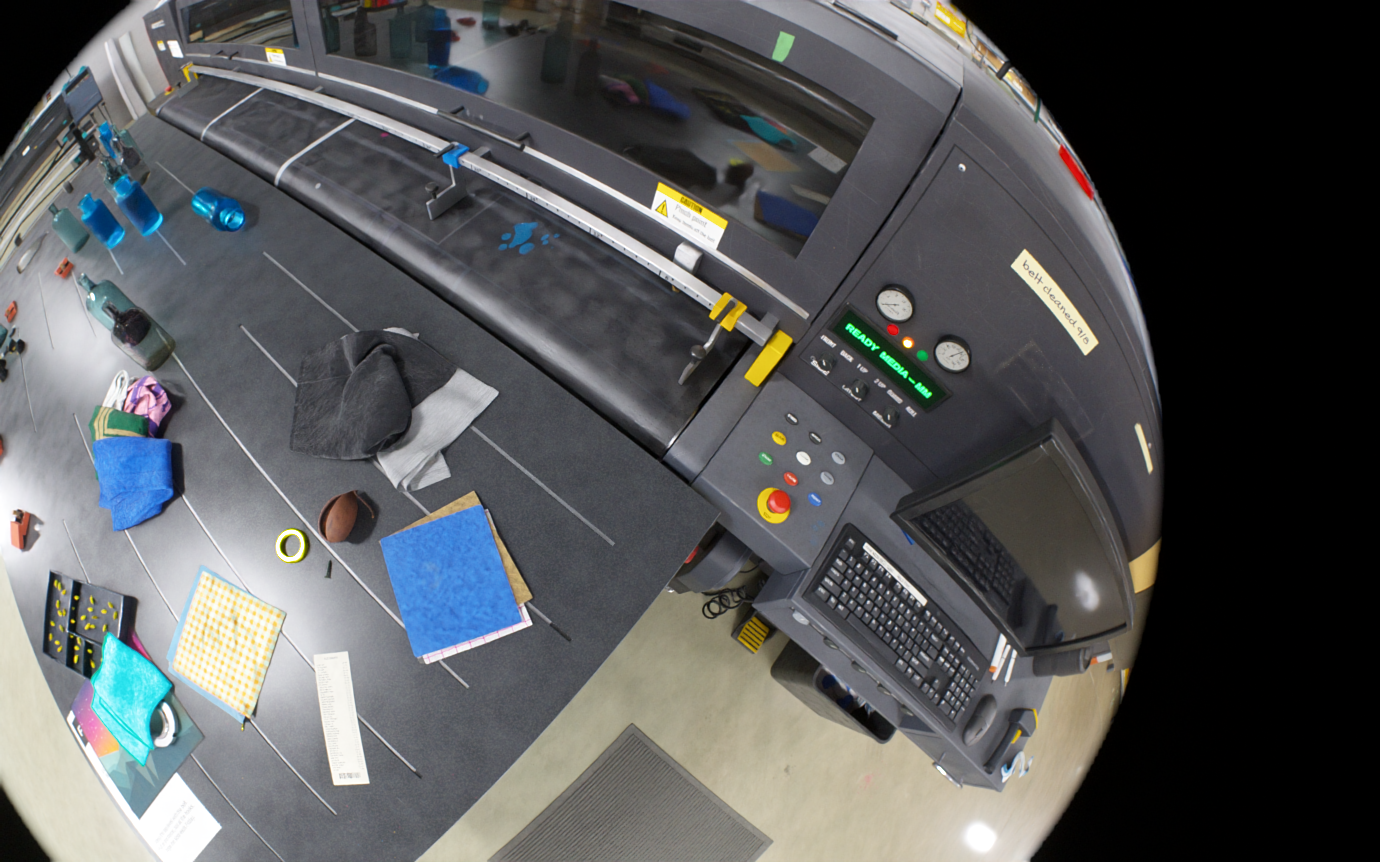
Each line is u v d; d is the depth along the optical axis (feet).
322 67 3.111
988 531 1.704
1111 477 1.149
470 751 2.145
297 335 2.915
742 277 2.380
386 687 2.244
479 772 2.110
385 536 2.492
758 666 5.009
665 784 4.608
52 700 4.624
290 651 2.293
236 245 3.236
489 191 3.305
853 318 2.018
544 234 3.145
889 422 2.247
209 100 4.303
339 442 2.556
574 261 3.060
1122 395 0.900
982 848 3.684
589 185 2.605
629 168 2.321
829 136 3.710
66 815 3.867
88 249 3.464
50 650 2.167
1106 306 0.794
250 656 2.265
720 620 5.193
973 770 1.988
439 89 2.663
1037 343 1.275
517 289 2.987
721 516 2.698
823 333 2.259
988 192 1.058
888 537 2.412
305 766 2.097
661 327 2.886
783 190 3.357
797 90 3.136
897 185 1.423
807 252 1.984
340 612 2.363
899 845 4.067
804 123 3.761
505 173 2.790
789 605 2.415
